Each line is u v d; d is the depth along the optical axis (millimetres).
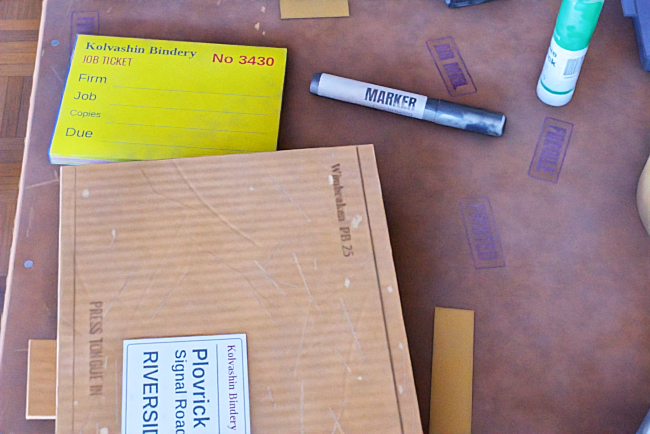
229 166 676
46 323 677
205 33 809
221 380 597
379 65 797
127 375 598
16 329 674
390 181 741
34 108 767
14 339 670
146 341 609
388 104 763
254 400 592
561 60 743
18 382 655
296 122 767
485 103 780
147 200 661
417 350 673
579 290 699
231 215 657
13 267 698
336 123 767
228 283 631
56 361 634
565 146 761
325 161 680
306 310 623
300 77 789
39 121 761
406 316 686
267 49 788
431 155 754
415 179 743
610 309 692
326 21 819
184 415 586
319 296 628
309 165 678
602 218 730
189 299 625
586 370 669
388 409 592
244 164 677
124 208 657
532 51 808
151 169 673
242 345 609
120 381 596
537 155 756
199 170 674
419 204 732
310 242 648
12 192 1693
